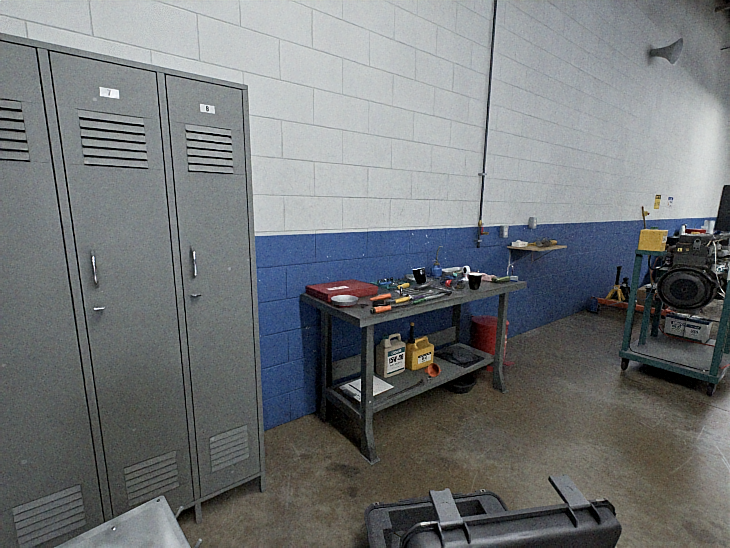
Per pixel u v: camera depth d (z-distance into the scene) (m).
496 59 3.006
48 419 1.192
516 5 3.056
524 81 3.293
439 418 2.369
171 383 1.408
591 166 4.402
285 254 2.120
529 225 3.715
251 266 1.530
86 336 1.219
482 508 1.486
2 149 1.073
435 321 3.052
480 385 2.815
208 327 1.460
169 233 1.323
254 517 1.602
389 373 2.408
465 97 2.849
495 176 3.249
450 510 0.888
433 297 2.079
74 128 1.119
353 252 2.418
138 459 1.378
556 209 4.034
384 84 2.360
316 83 2.072
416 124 2.582
